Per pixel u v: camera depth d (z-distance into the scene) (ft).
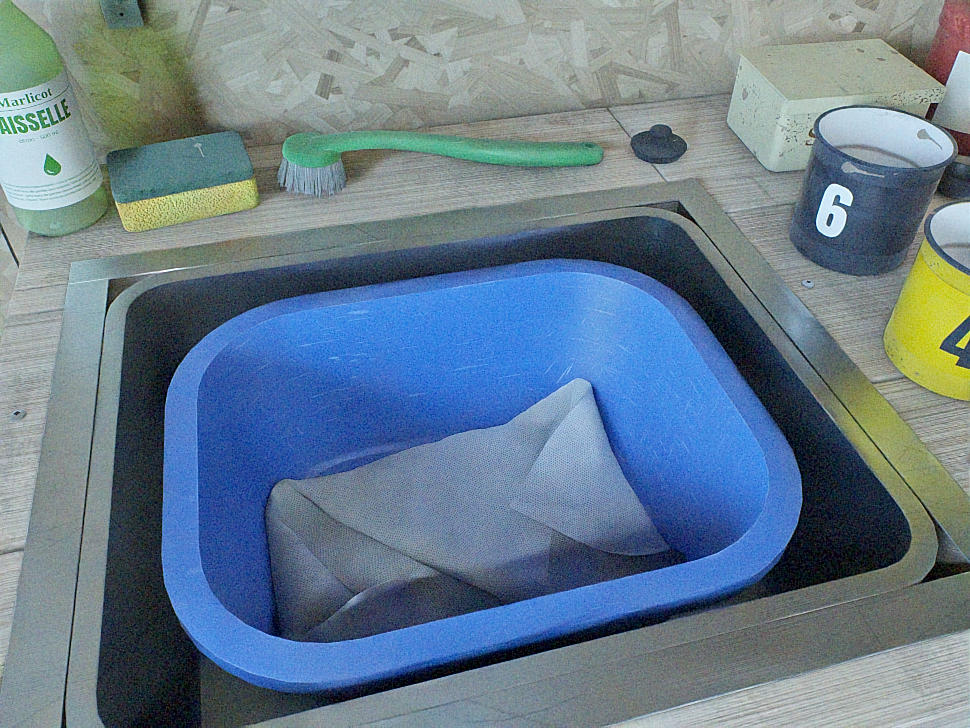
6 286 2.310
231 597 1.390
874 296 1.757
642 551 1.767
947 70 2.128
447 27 2.147
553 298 1.909
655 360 1.841
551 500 1.884
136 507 1.476
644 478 1.915
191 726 1.521
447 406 1.998
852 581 1.244
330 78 2.157
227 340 1.694
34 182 1.778
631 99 2.429
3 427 1.455
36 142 1.727
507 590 1.667
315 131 2.243
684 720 1.091
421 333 1.871
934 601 1.219
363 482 1.838
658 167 2.149
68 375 1.545
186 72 2.053
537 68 2.288
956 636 1.184
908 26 2.509
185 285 1.777
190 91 2.086
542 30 2.219
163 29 1.974
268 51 2.071
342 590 1.658
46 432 1.441
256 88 2.124
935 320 1.467
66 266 1.805
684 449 1.746
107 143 2.119
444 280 1.850
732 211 2.004
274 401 1.818
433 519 1.802
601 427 1.966
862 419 1.487
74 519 1.308
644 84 2.407
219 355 1.669
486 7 2.139
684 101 2.427
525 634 1.225
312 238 1.880
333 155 1.968
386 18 2.092
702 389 1.672
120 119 2.088
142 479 1.553
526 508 1.865
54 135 1.742
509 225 1.930
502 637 1.221
